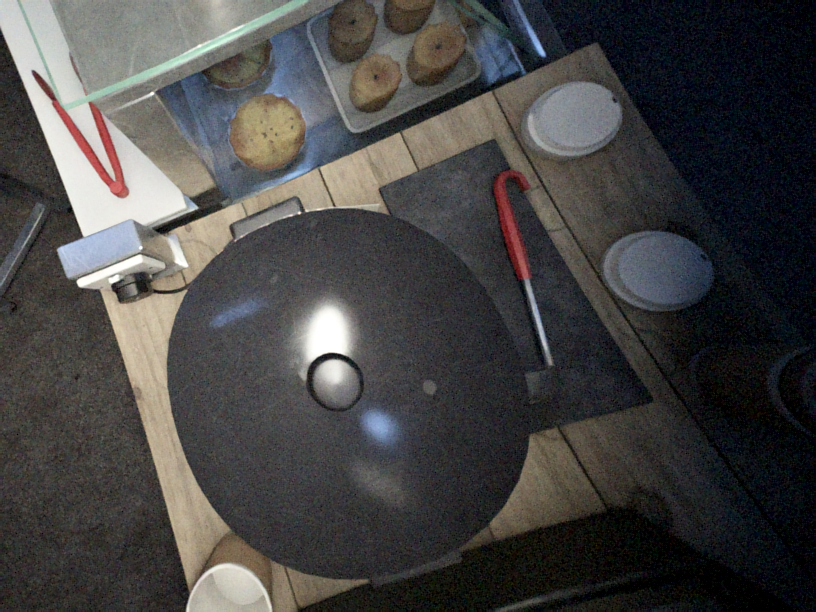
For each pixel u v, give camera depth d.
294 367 0.349
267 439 0.349
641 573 0.476
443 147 0.655
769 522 0.569
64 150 0.725
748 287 0.595
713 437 0.579
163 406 0.653
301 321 0.355
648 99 1.504
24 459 1.581
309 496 0.344
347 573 0.349
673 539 0.504
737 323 0.591
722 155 1.462
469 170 0.639
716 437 0.579
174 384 0.381
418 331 0.348
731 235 1.432
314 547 0.349
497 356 0.352
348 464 0.339
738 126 1.468
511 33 0.617
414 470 0.338
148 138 0.438
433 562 0.375
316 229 0.380
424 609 0.512
